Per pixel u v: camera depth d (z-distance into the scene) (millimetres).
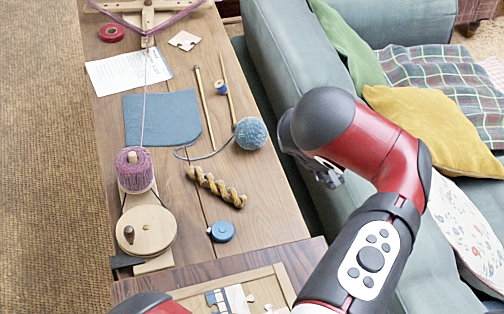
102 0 1931
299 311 647
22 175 2429
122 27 1813
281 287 1173
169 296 607
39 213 2310
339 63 1665
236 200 1391
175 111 1604
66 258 2184
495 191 1883
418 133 1775
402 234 717
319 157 867
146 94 1643
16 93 2742
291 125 857
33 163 2473
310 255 1235
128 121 1573
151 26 1773
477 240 1509
